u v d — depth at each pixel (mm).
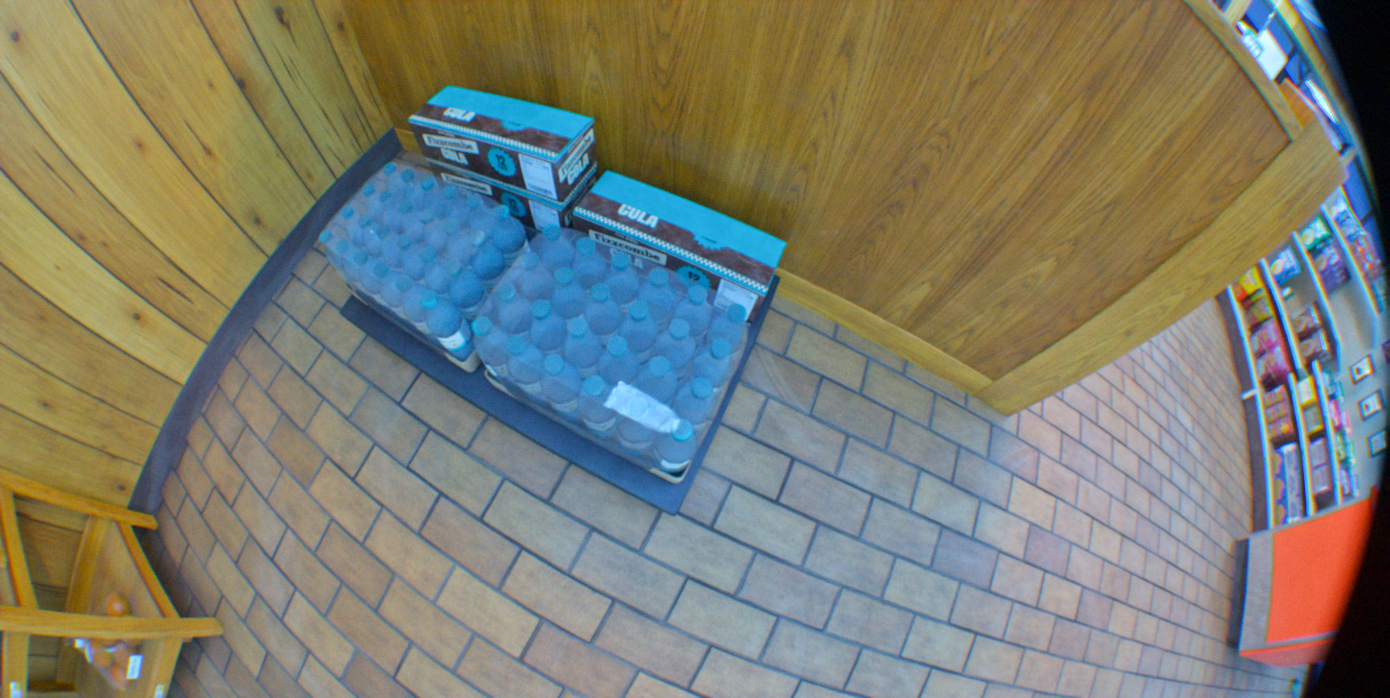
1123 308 468
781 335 965
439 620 686
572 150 737
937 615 690
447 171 886
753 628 702
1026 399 796
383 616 676
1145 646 535
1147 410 883
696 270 778
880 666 653
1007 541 748
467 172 847
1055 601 665
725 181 805
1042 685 571
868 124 554
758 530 785
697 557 762
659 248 777
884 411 891
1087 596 654
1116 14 202
